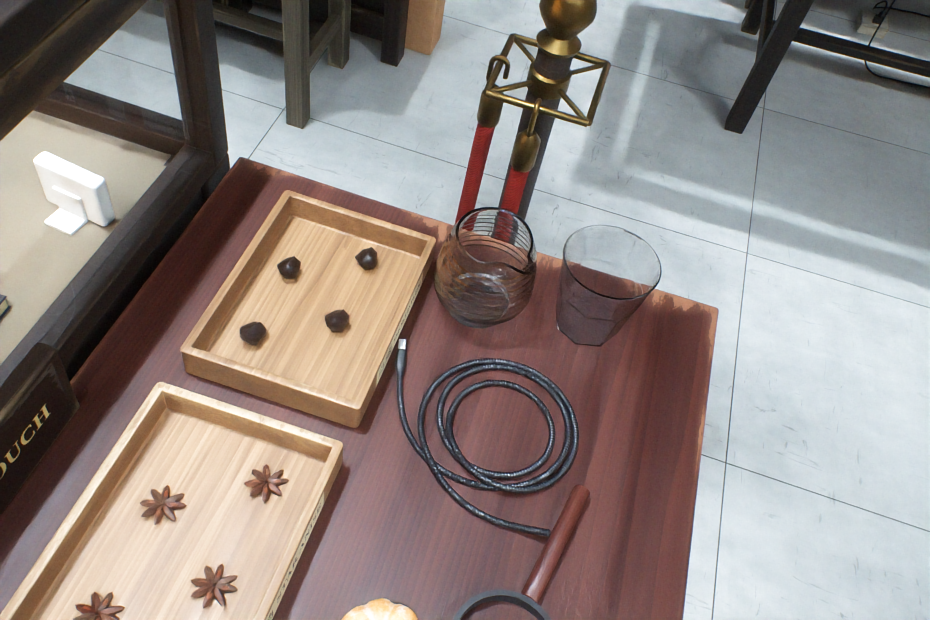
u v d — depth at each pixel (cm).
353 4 220.2
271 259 75.5
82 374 66.4
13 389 56.0
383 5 217.7
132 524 58.9
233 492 61.3
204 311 71.7
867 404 177.6
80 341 67.8
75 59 55.6
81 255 73.6
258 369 65.0
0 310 68.4
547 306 77.3
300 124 206.0
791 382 178.5
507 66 89.3
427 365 71.3
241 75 216.6
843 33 269.0
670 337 77.0
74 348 67.2
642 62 245.1
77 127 83.3
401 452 65.8
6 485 57.9
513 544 62.4
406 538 61.5
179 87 75.7
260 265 74.9
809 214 213.0
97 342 71.8
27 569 56.8
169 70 213.8
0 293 70.1
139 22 224.0
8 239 73.6
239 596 56.9
